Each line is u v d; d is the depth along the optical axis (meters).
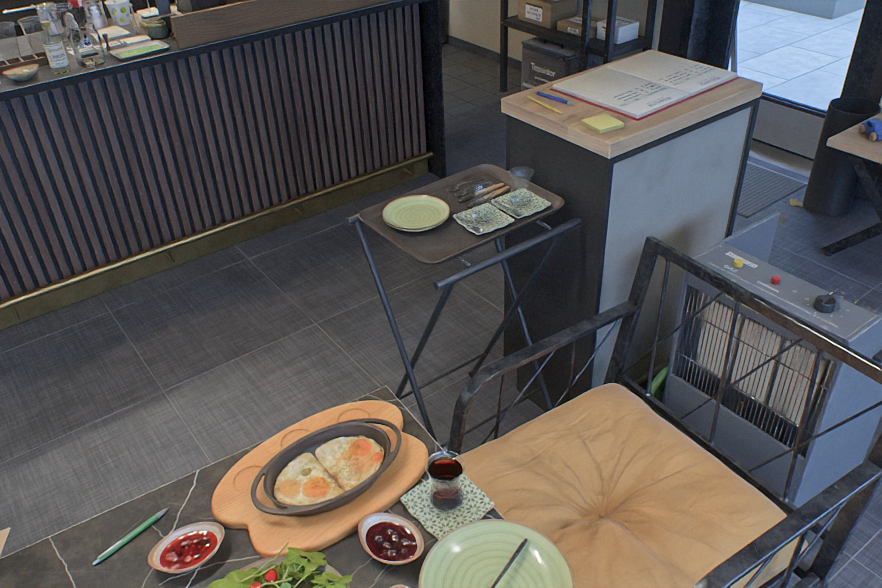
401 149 3.758
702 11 3.955
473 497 1.277
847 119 3.187
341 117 3.488
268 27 2.966
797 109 3.820
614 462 1.672
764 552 1.303
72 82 2.622
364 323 2.921
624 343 1.947
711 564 1.454
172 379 2.699
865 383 1.797
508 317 2.306
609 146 1.806
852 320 1.650
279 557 1.175
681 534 1.511
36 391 2.676
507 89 4.888
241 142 3.225
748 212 3.480
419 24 3.516
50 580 1.188
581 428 1.747
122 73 2.814
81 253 3.044
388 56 3.493
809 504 1.381
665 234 2.148
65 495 2.285
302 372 2.701
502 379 1.757
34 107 2.688
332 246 3.393
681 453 1.663
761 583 1.541
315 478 1.301
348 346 2.810
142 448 2.430
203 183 3.225
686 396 2.062
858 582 1.944
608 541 1.496
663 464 1.651
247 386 2.652
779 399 1.809
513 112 2.045
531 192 2.032
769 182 3.708
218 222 3.330
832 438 1.838
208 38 2.846
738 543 1.484
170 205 3.160
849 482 1.418
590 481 1.665
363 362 2.732
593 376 2.262
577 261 2.064
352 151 3.587
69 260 3.027
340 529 1.220
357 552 1.207
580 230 2.006
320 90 3.361
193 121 3.058
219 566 1.196
